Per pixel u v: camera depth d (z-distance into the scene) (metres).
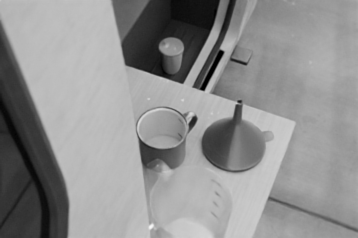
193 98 1.185
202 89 1.984
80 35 0.425
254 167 1.095
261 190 1.068
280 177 2.262
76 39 0.422
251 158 1.084
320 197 2.215
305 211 2.192
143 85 1.203
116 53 0.487
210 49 2.062
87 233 0.535
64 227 0.473
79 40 0.426
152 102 1.178
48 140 0.416
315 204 2.198
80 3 0.414
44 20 0.379
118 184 0.573
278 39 2.669
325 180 2.257
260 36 2.679
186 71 2.024
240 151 1.073
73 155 0.464
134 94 1.189
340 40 2.670
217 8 2.049
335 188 2.238
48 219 0.470
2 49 0.339
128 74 1.219
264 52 2.624
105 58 0.471
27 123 0.386
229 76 2.543
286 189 2.233
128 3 1.896
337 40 2.670
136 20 1.854
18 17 0.353
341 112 2.441
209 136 1.103
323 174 2.272
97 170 0.515
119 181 0.573
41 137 0.402
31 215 0.489
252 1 2.117
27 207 0.488
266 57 2.607
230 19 2.034
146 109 1.168
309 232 2.134
